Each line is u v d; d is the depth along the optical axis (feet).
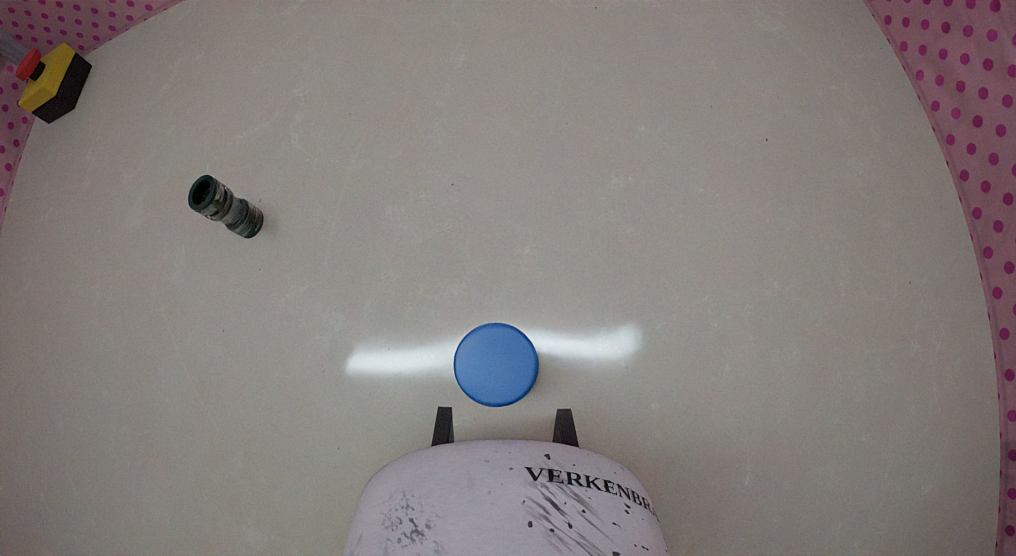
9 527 0.571
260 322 0.731
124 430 0.674
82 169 0.858
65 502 0.616
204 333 0.727
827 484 0.624
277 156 0.816
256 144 0.827
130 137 0.868
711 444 0.660
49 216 0.827
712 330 0.708
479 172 0.788
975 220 0.709
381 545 0.214
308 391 0.699
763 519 0.618
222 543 0.620
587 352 0.707
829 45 0.876
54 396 0.689
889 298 0.706
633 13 0.886
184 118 0.865
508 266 0.745
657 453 0.661
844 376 0.674
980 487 0.571
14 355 0.717
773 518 0.617
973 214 0.714
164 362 0.713
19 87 0.844
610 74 0.839
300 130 0.829
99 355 0.717
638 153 0.791
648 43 0.861
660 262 0.740
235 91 0.873
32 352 0.719
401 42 0.878
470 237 0.759
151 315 0.739
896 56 0.879
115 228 0.798
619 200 0.769
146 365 0.711
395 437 0.679
